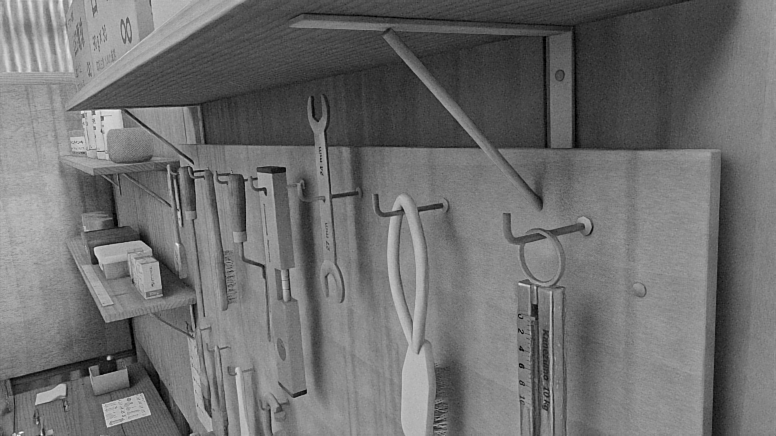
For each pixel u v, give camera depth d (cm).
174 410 212.4
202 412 163.5
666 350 34.0
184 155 119.3
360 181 62.0
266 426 93.0
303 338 82.4
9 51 236.1
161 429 201.8
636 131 36.9
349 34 36.8
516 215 42.8
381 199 58.8
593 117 39.5
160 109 153.9
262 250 91.9
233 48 40.0
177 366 187.0
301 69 58.2
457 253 49.5
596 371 38.6
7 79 234.7
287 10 27.9
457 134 51.9
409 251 55.8
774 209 30.8
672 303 33.2
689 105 33.8
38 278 243.0
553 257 40.4
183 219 149.6
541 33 39.1
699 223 31.2
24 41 238.1
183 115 134.5
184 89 75.9
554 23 37.6
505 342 45.9
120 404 222.4
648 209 33.7
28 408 224.2
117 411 216.9
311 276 76.8
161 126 155.8
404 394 51.7
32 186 238.2
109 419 211.2
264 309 95.2
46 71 243.9
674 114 34.6
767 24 29.8
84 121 193.9
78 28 95.4
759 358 32.5
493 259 45.7
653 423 35.5
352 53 47.2
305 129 78.9
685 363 33.1
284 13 28.6
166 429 201.6
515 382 45.6
